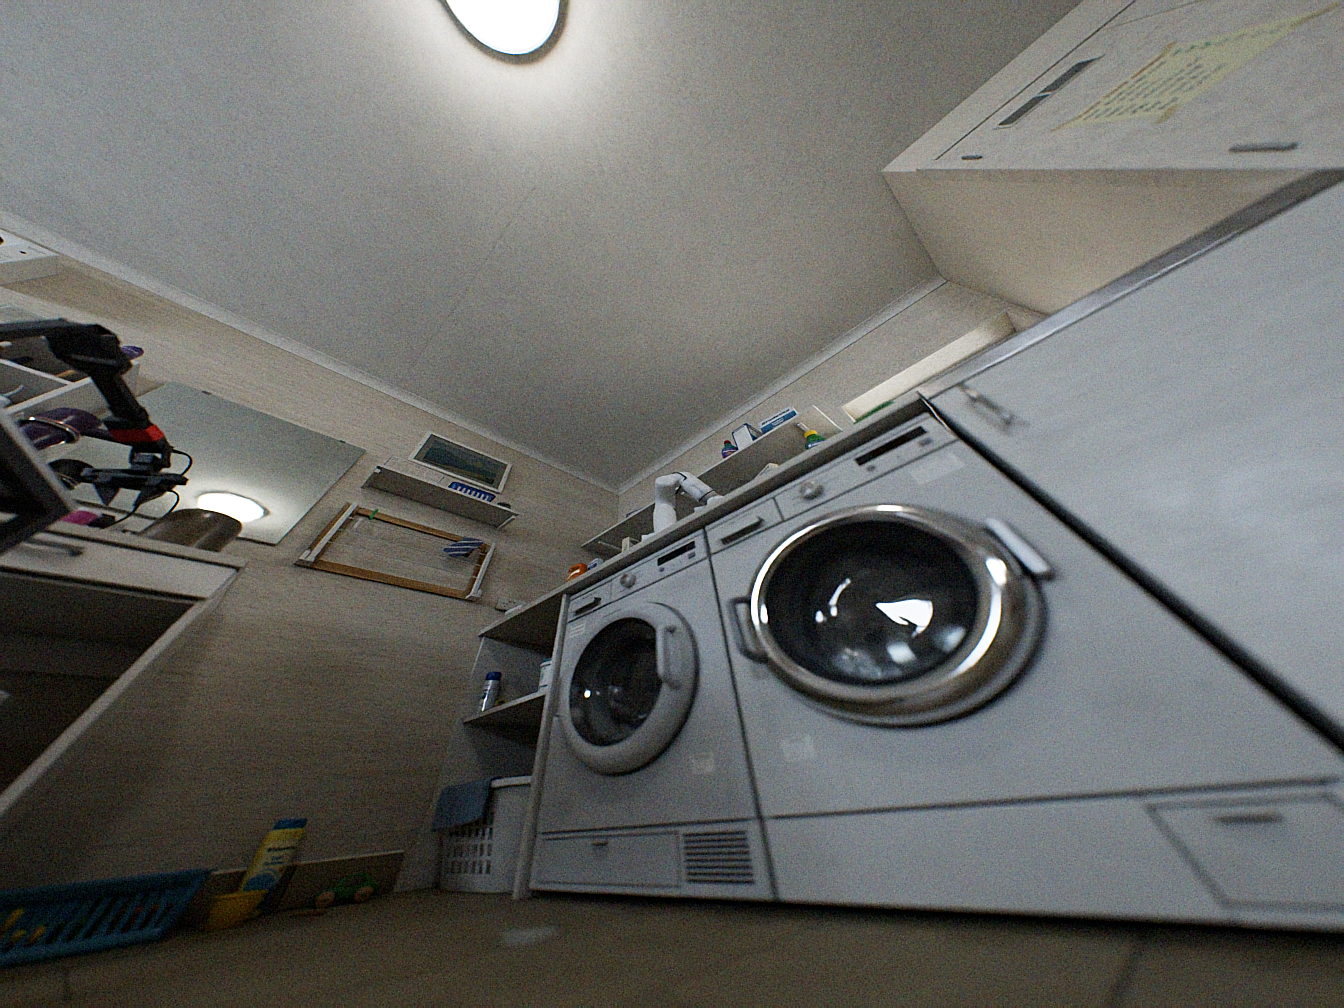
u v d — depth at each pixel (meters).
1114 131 0.866
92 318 1.494
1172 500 0.475
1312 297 0.493
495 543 1.932
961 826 0.466
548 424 2.489
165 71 1.255
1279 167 0.600
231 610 1.224
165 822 0.921
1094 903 0.381
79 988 0.500
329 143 1.412
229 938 0.704
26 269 1.402
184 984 0.478
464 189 1.542
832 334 2.145
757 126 1.461
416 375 2.155
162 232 1.579
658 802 0.736
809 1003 0.301
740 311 2.007
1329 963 0.290
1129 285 0.652
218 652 1.149
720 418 2.547
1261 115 0.667
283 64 1.262
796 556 0.806
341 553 1.526
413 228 1.630
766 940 0.444
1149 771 0.400
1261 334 0.506
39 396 1.108
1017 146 1.067
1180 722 0.404
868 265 1.876
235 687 1.127
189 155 1.410
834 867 0.522
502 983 0.392
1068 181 0.918
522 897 0.819
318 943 0.611
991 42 1.337
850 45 1.319
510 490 2.323
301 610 1.335
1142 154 0.779
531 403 2.355
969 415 0.716
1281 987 0.266
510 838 0.959
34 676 0.933
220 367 1.687
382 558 1.612
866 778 0.550
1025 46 1.350
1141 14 1.029
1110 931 0.381
